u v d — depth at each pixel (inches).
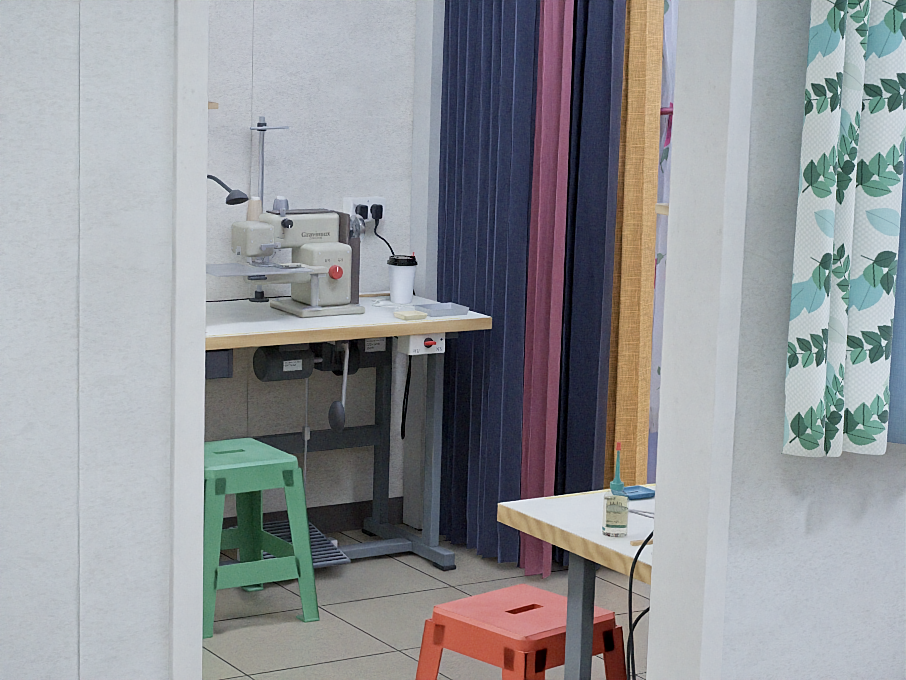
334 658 218.37
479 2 249.82
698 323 136.43
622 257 246.43
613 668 176.32
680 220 137.29
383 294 260.20
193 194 114.11
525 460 248.12
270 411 259.23
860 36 131.49
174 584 117.31
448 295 258.48
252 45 250.21
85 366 112.92
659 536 141.37
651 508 161.27
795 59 135.23
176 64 112.50
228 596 238.51
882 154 133.11
